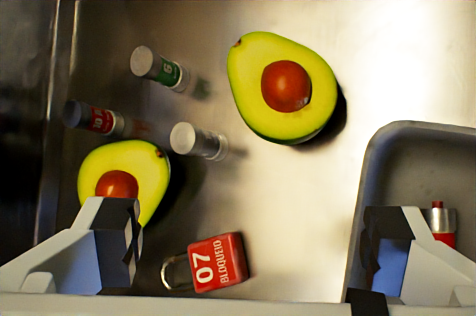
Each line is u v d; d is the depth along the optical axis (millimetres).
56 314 86
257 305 90
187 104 426
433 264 116
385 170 340
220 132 410
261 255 386
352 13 368
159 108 438
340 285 357
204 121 417
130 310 87
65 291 119
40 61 470
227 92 410
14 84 444
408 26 350
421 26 346
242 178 398
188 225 416
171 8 441
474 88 329
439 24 341
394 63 353
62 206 479
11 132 444
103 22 474
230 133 405
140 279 433
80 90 480
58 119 484
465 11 335
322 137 371
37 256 112
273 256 381
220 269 379
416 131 298
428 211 313
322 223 367
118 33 465
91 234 122
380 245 123
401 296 129
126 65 458
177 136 359
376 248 125
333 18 375
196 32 427
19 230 457
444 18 340
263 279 384
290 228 377
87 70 478
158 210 431
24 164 459
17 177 452
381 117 354
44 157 478
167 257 411
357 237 306
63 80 486
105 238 124
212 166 411
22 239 461
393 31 355
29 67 459
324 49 376
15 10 441
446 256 115
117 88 461
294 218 376
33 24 461
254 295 386
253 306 89
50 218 480
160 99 438
